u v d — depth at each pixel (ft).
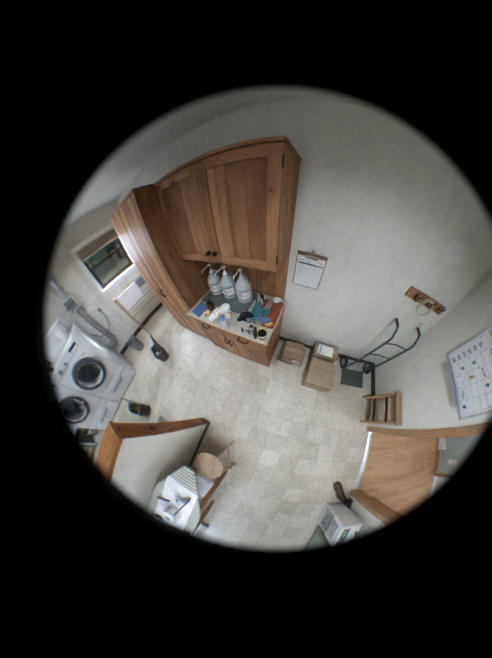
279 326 4.970
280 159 0.782
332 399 4.637
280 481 2.384
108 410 1.963
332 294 3.338
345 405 4.425
